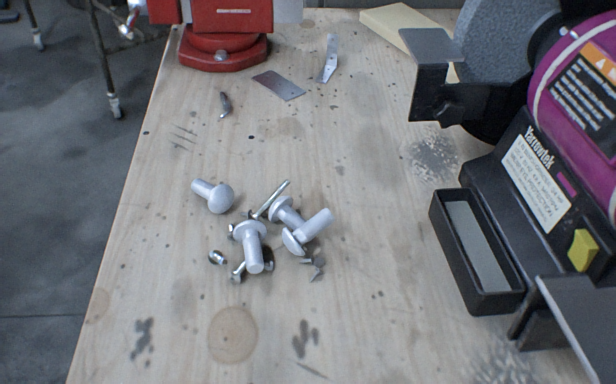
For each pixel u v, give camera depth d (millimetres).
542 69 442
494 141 577
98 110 2160
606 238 381
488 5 489
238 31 735
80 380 388
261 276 466
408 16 854
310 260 475
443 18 900
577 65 404
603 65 383
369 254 490
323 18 883
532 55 524
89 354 404
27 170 1862
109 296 445
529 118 491
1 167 1869
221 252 475
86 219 1690
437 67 489
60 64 2433
